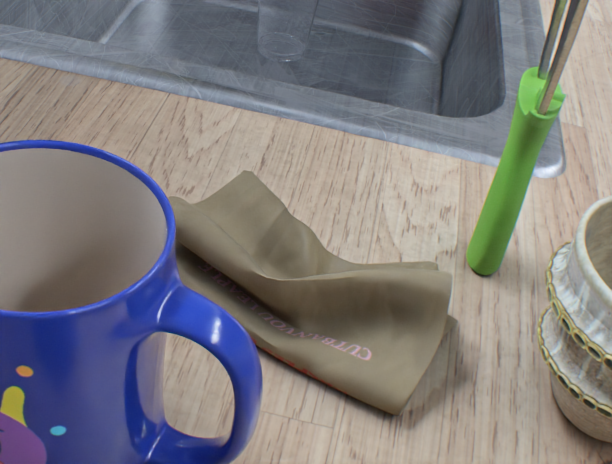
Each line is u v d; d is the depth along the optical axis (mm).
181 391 339
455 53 851
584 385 304
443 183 467
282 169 464
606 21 681
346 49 950
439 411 340
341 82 890
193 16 979
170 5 996
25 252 315
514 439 329
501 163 383
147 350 259
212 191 444
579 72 595
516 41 617
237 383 254
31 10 732
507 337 376
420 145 492
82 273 320
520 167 372
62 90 507
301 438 325
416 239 427
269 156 472
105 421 263
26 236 311
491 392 349
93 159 290
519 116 360
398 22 971
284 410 335
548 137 510
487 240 395
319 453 319
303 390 344
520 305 394
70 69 525
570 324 299
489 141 502
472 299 395
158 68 532
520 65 586
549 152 496
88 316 232
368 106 519
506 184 378
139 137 476
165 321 250
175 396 337
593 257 348
